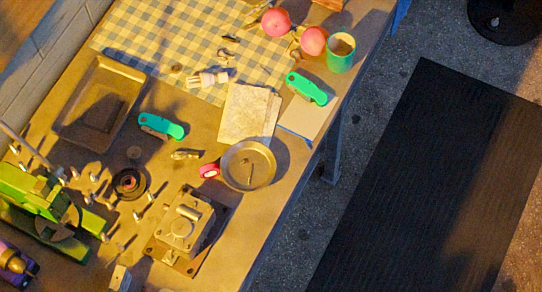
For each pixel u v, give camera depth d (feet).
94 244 6.914
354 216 10.083
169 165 7.205
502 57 10.999
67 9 7.250
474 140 10.481
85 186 7.136
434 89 10.793
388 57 11.029
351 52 7.285
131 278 6.773
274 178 7.135
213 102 7.454
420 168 10.333
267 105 7.391
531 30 11.092
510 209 10.076
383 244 9.927
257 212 7.007
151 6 7.903
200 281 6.764
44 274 6.812
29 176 6.114
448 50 11.059
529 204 10.119
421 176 10.284
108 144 7.155
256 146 7.176
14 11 6.403
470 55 11.021
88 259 6.830
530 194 10.174
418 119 10.613
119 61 7.656
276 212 7.004
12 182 6.096
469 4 11.305
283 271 9.823
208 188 7.107
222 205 7.005
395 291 9.676
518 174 10.268
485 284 9.697
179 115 7.408
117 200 7.076
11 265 6.114
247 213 7.005
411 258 9.840
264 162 7.143
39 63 7.207
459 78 10.862
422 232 9.974
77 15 7.459
